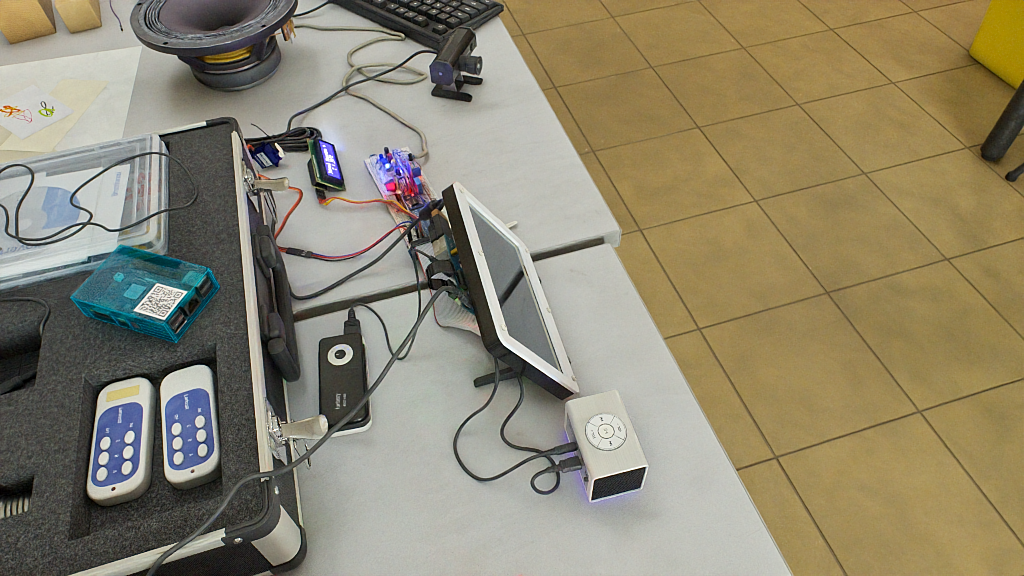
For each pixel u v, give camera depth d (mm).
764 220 1759
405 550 525
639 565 512
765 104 2065
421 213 664
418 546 527
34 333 573
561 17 2418
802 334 1532
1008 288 1595
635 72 2192
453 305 654
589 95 2122
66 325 557
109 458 494
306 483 562
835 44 2255
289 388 620
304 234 743
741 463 1344
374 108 883
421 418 597
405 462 571
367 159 805
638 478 527
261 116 880
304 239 738
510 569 514
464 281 557
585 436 526
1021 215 1740
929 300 1580
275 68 932
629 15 2412
